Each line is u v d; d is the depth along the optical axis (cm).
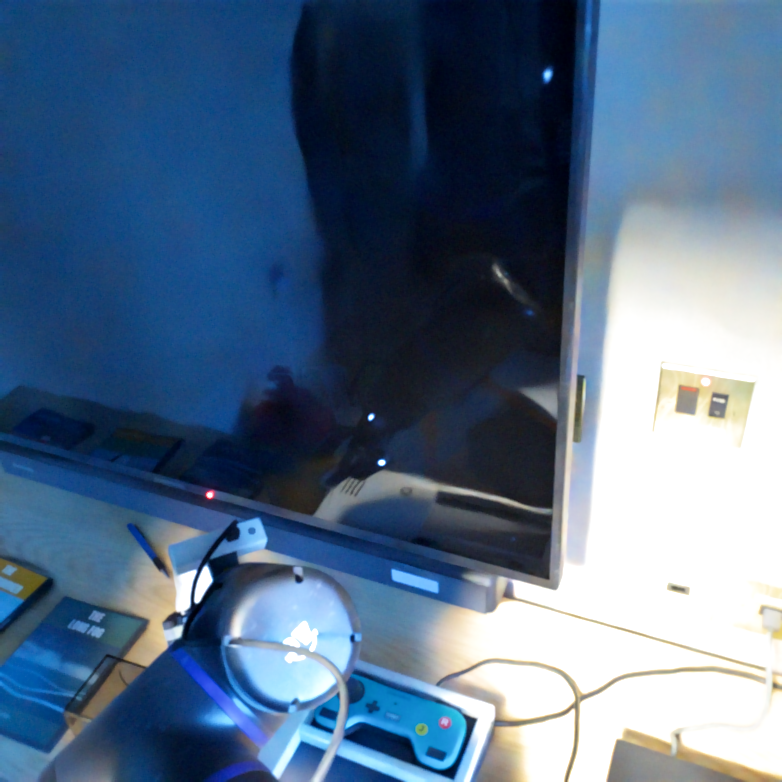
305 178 66.3
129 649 103.2
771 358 74.4
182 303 80.7
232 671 54.6
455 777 81.1
